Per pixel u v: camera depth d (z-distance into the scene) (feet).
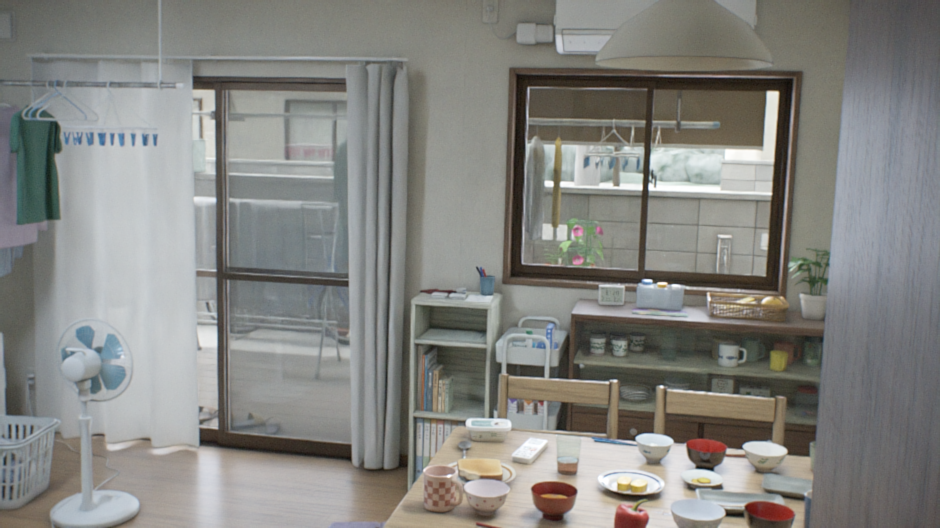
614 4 12.510
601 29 12.693
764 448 8.569
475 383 14.314
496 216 13.975
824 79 12.804
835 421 0.626
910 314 0.458
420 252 14.286
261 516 12.714
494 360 13.616
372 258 13.953
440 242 14.202
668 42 6.740
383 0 13.910
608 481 7.923
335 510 12.983
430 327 14.329
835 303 0.648
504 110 13.750
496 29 13.625
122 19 14.799
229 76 14.598
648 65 7.989
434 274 14.285
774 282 13.507
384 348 14.228
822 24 12.721
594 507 7.461
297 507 13.052
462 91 13.841
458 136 13.939
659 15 6.938
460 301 13.296
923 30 0.462
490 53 13.686
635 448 8.925
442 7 13.744
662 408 9.912
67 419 15.933
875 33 0.569
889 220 0.510
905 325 0.466
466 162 13.964
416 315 13.485
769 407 9.651
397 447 14.518
